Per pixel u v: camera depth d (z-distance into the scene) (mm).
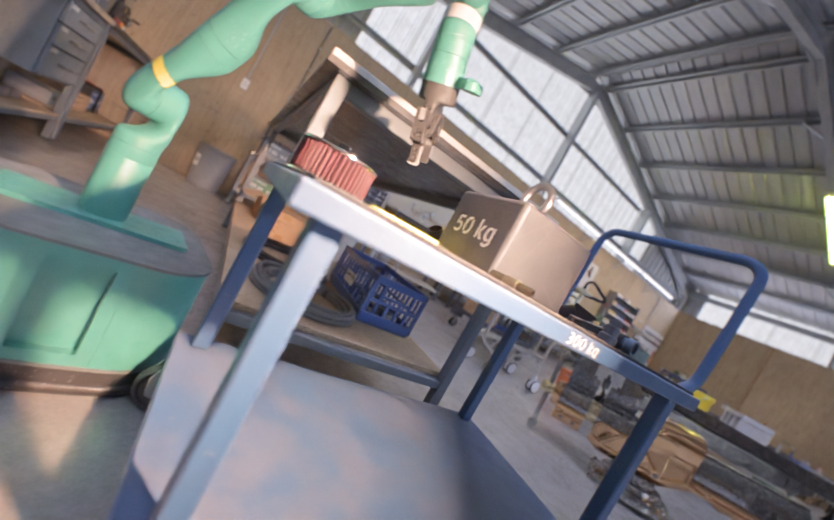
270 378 810
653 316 8819
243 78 4035
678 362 8824
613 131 6711
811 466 6488
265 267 1297
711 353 832
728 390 7876
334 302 1422
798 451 6705
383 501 629
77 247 622
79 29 2059
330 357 1517
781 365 7386
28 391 652
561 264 703
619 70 5802
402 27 4834
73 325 678
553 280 705
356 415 855
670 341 9150
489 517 745
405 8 4806
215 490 482
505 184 1121
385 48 4750
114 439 658
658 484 1681
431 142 751
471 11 615
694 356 8619
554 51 5780
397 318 1627
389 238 358
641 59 5436
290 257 359
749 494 1530
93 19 2210
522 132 6083
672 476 1656
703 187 6657
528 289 508
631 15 4516
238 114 4109
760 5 3753
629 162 7239
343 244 2458
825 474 6296
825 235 5674
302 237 354
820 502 6126
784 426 6992
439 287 5290
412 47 4960
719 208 6765
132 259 684
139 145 766
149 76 724
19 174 752
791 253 6402
